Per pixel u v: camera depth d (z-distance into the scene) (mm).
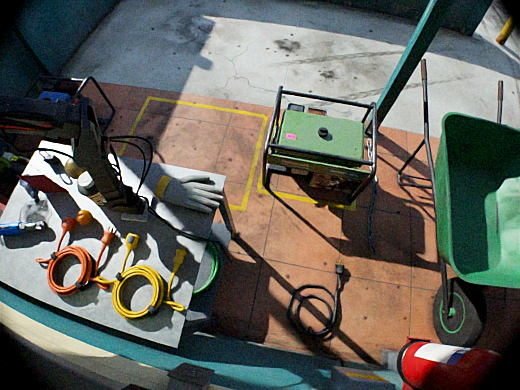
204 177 894
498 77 2280
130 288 754
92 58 2293
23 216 842
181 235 826
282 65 2235
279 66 2229
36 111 408
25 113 384
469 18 2382
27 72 1894
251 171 1786
